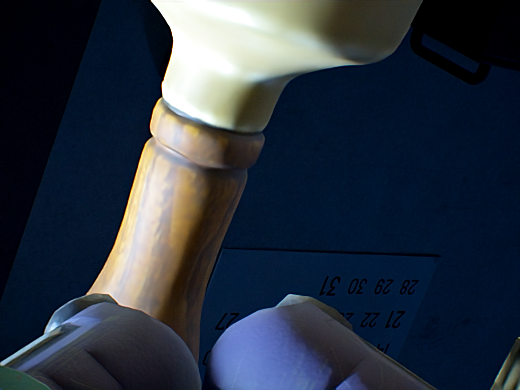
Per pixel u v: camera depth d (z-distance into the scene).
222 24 0.197
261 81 0.211
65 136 1.175
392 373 0.108
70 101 1.162
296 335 0.109
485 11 0.905
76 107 1.168
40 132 0.868
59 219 1.210
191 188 0.215
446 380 1.696
